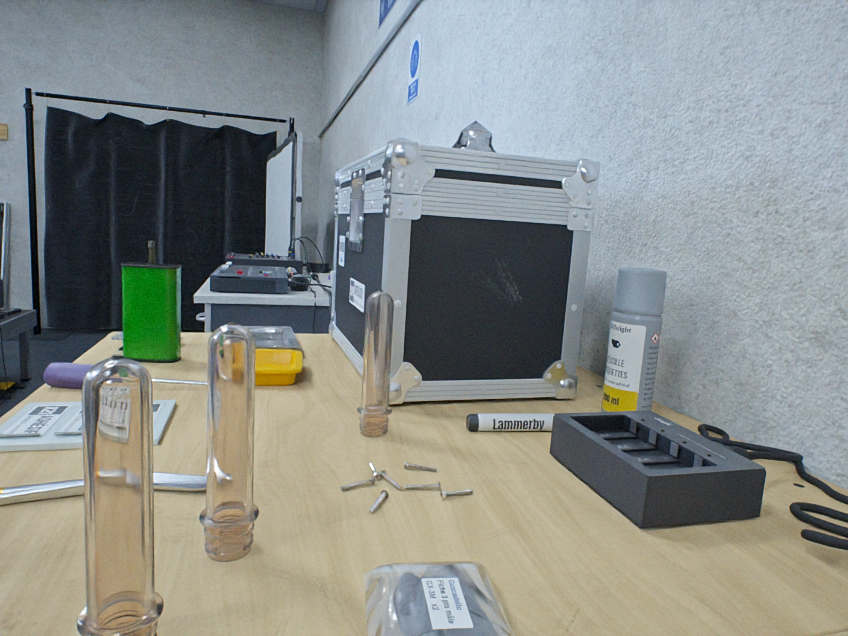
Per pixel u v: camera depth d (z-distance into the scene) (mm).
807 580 343
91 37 4432
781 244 557
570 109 945
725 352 621
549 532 380
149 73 4577
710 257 645
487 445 528
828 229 511
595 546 366
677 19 704
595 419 507
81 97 4235
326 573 320
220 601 291
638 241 768
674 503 391
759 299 581
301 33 4836
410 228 595
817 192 522
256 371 656
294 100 4904
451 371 636
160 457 457
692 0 680
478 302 632
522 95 1121
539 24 1058
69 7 4363
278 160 3517
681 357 686
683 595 321
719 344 630
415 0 1854
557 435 497
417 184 586
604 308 841
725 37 630
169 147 4450
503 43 1215
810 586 337
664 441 463
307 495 410
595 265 866
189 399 605
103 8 4423
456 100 1504
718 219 635
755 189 588
